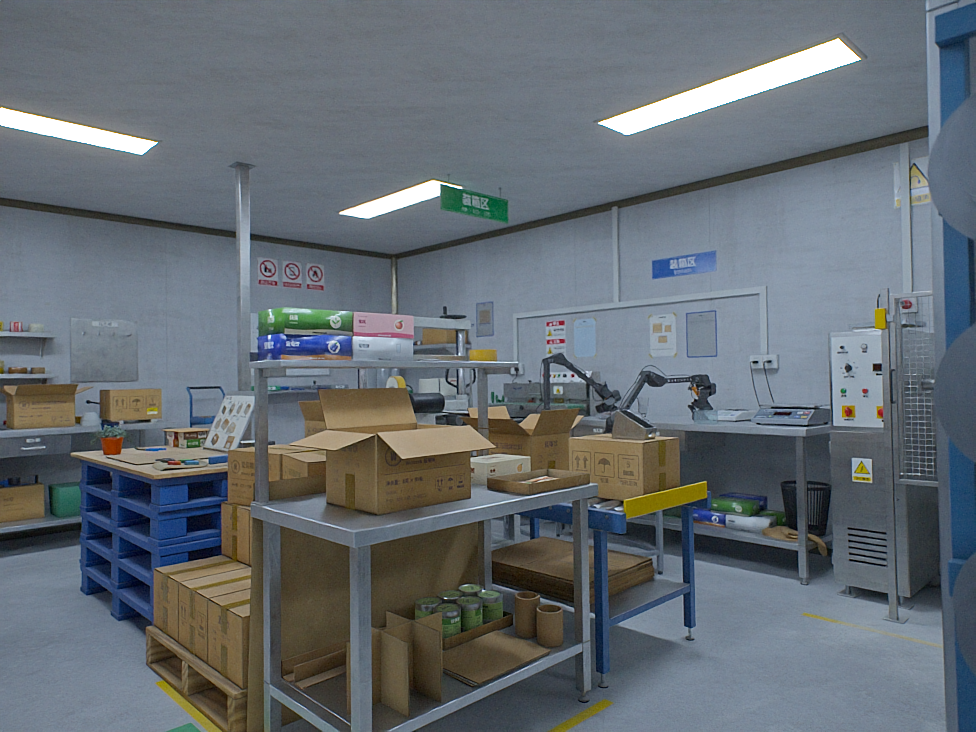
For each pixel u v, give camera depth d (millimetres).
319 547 2183
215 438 3618
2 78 2928
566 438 3001
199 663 2265
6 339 4803
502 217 4697
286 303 6293
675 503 2539
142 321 5424
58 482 5001
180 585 2427
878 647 2673
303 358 1952
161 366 5516
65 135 3575
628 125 3538
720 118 3488
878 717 2133
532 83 3037
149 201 4916
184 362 5642
